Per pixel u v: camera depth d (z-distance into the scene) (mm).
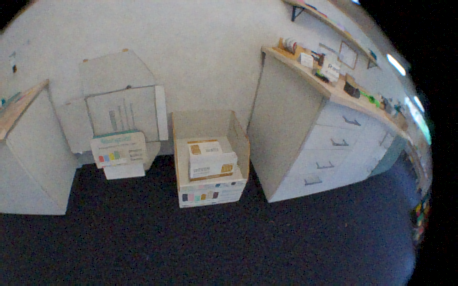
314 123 592
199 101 1091
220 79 974
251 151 1281
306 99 601
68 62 669
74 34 536
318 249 958
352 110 516
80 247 945
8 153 478
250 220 1116
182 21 646
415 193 1172
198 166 948
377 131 634
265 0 506
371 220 1035
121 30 624
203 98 1076
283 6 515
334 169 909
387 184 1323
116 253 954
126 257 946
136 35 672
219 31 712
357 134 651
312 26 586
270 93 883
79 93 864
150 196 1207
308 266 893
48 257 850
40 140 738
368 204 1151
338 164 868
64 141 1037
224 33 723
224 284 871
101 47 673
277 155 933
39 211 916
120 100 928
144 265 926
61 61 642
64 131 961
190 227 1085
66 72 716
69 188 1089
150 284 859
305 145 686
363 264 789
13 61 399
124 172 1263
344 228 1031
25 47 402
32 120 634
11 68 415
